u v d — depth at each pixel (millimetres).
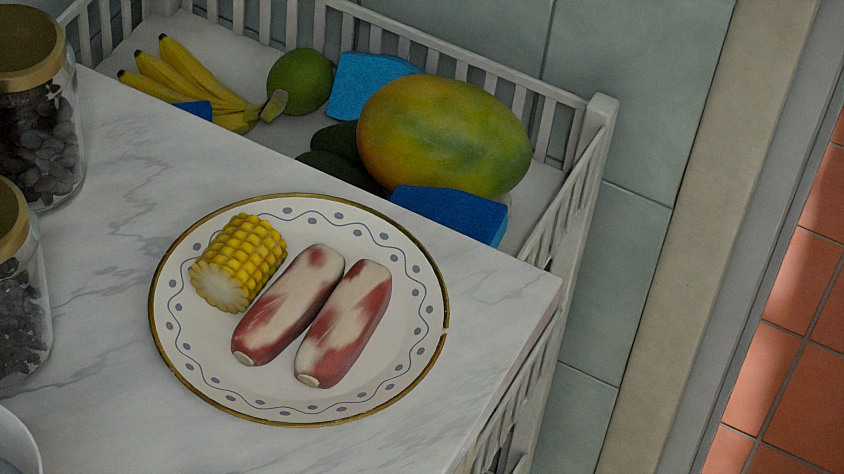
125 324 1083
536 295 1131
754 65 1442
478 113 1425
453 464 1043
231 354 1067
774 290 2353
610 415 1876
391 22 1578
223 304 1084
